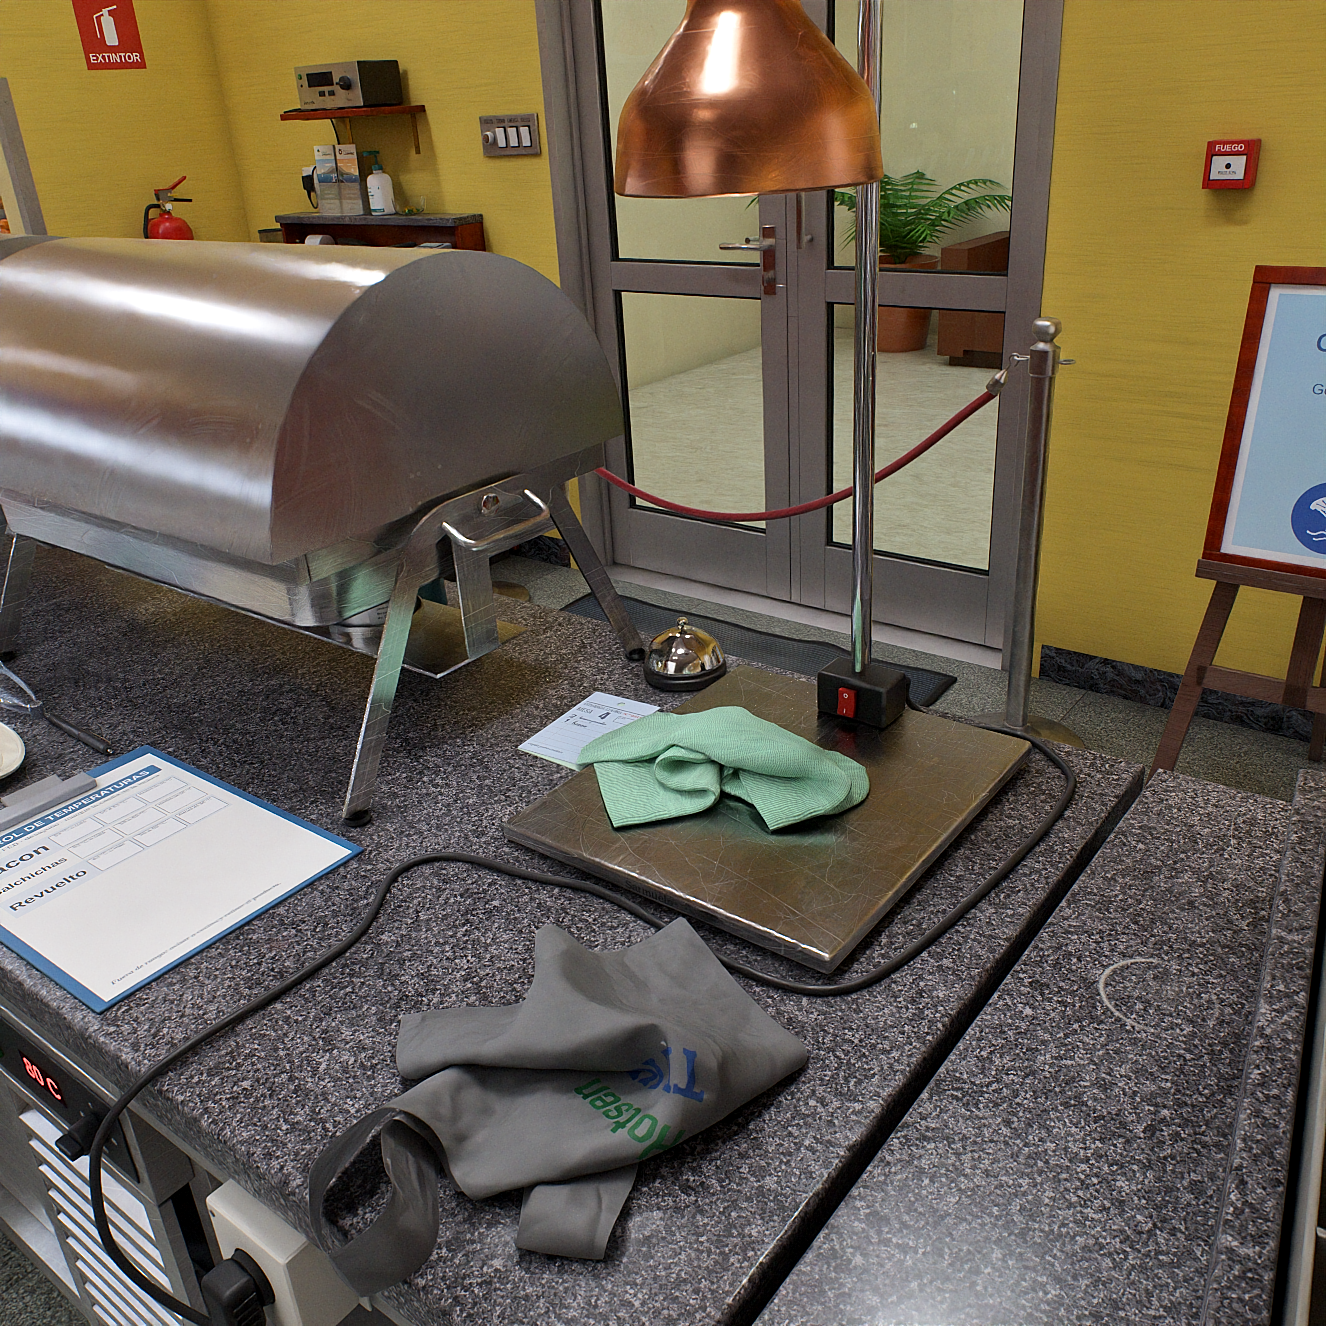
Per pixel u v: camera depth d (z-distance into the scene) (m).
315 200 4.171
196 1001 0.809
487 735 1.128
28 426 1.088
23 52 3.726
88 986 0.825
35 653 1.368
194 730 1.171
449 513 1.007
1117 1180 0.637
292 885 0.919
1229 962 0.786
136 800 1.049
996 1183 0.640
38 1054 1.009
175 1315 1.059
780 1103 0.699
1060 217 2.671
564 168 3.490
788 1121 0.686
